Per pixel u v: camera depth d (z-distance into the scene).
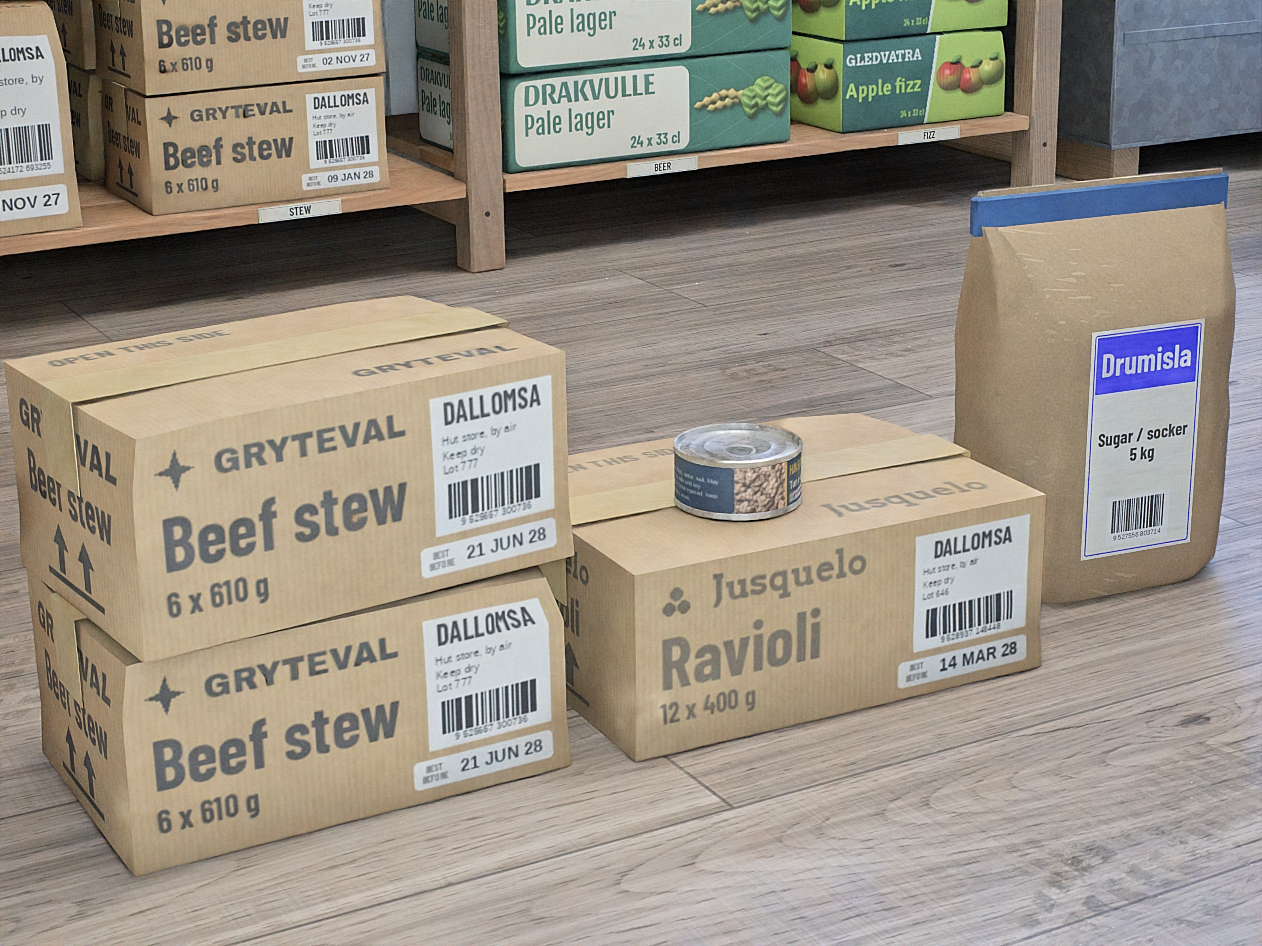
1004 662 1.525
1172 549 1.664
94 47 2.627
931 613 1.484
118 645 1.271
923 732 1.446
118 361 1.331
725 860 1.288
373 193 2.575
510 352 1.341
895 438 1.621
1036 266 1.582
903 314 2.453
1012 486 1.519
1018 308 1.582
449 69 2.763
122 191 2.567
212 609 1.248
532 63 2.635
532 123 2.661
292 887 1.265
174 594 1.233
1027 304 1.580
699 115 2.766
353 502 1.281
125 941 1.210
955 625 1.497
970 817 1.333
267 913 1.238
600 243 2.808
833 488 1.514
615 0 2.666
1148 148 3.369
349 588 1.295
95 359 1.339
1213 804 1.343
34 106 2.364
